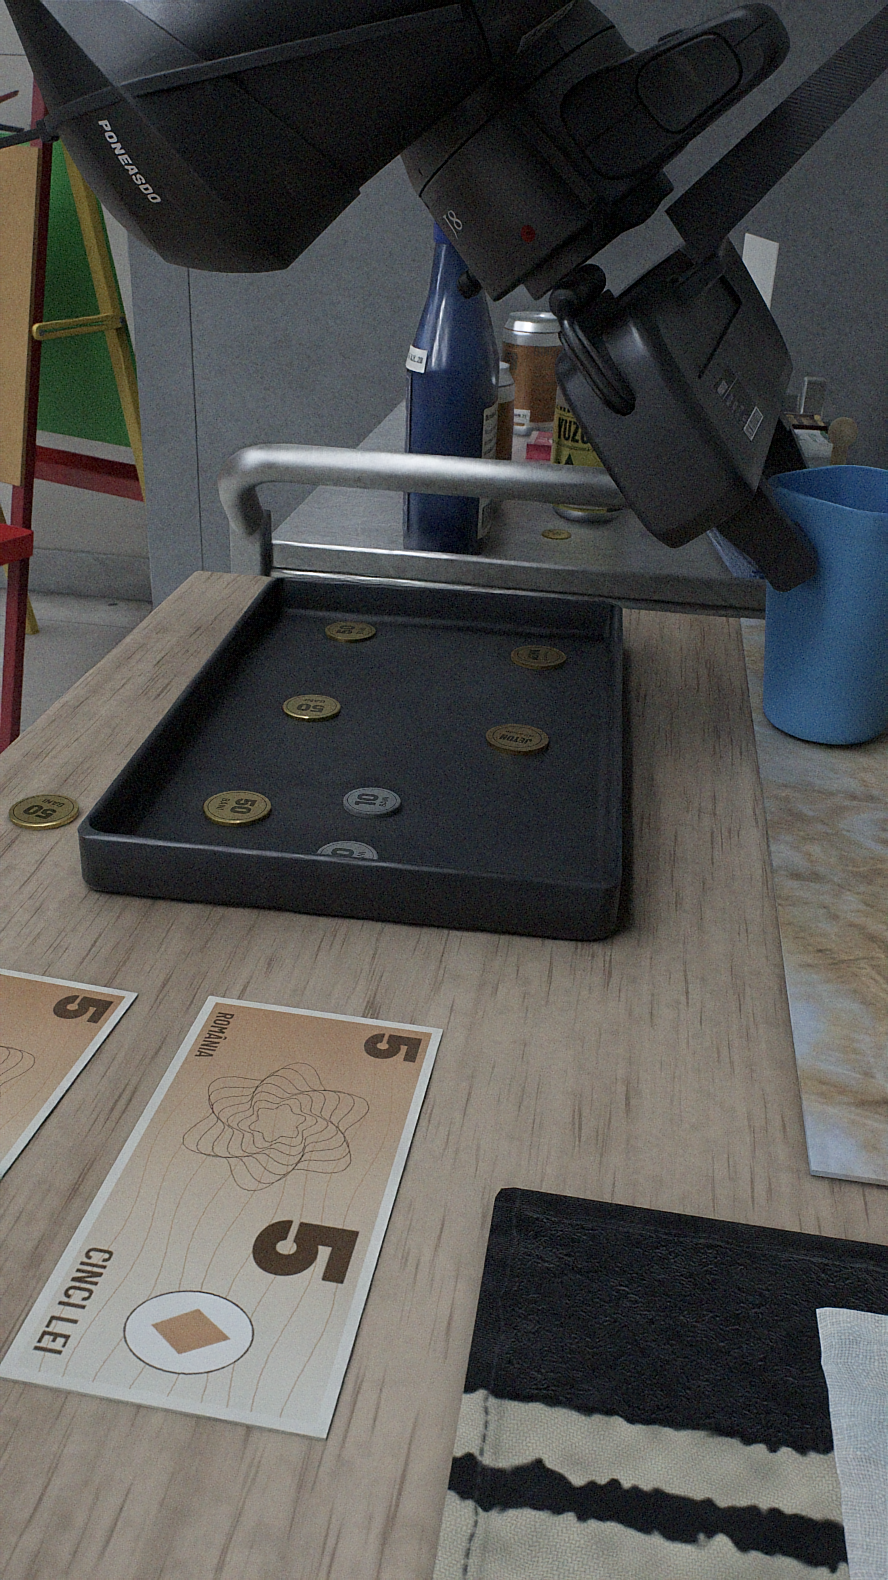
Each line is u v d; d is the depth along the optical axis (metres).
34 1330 0.265
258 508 0.893
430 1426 0.250
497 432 1.047
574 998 0.373
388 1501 0.236
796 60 1.473
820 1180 0.312
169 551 1.867
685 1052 0.353
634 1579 0.221
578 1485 0.236
